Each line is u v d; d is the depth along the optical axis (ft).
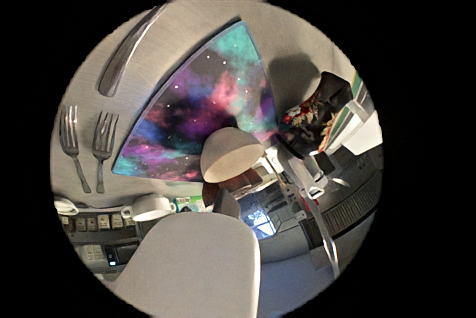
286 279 4.514
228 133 0.465
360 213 3.436
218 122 0.493
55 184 0.264
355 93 0.325
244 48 0.250
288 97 0.523
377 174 3.104
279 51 0.283
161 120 0.369
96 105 0.216
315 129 0.439
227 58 0.268
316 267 3.208
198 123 0.453
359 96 0.304
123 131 0.340
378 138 0.495
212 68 0.283
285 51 0.285
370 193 3.285
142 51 0.178
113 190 0.598
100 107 0.229
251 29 0.204
